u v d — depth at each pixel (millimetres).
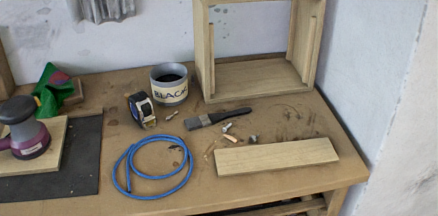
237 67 1186
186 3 1130
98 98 1095
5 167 840
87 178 837
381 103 806
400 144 833
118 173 856
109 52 1189
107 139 950
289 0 1181
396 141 821
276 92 1082
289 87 1095
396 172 910
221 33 1222
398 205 1038
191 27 1188
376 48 791
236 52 1281
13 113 789
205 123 975
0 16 1012
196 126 969
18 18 1035
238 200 793
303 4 1027
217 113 1008
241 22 1208
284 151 892
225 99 1062
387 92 774
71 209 769
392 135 803
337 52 996
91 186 818
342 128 1032
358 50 877
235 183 829
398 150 847
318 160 865
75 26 1027
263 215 958
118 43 1174
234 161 870
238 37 1243
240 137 948
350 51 920
